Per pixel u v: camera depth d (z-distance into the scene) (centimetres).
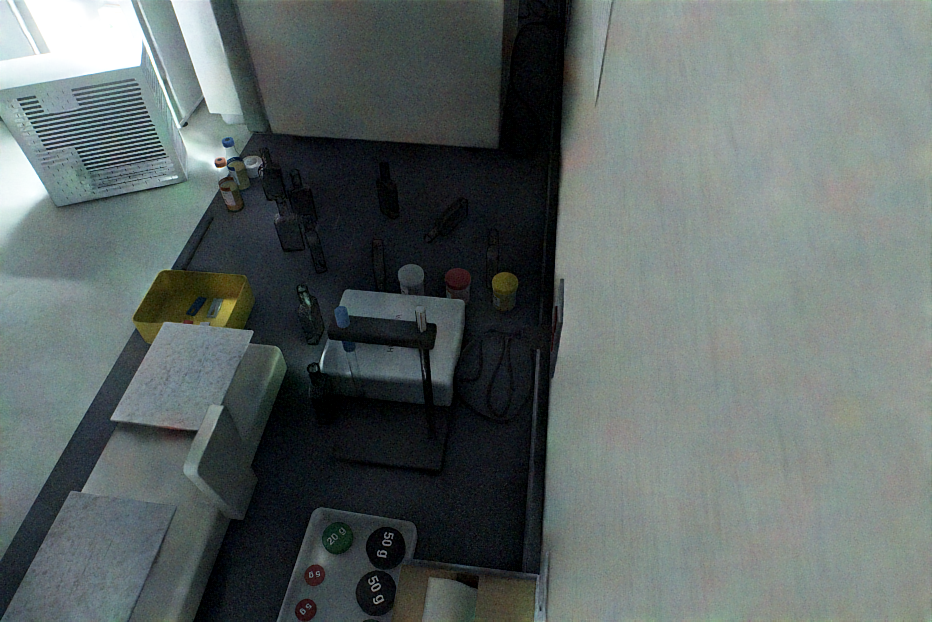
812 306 10.8
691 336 18.4
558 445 63.1
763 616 11.5
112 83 256.2
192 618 73.5
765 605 11.5
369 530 82.5
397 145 139.8
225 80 279.7
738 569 13.0
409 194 128.5
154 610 69.7
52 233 255.1
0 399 202.1
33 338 218.9
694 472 16.8
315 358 101.4
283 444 91.3
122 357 101.7
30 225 258.5
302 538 82.2
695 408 17.3
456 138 132.7
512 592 60.7
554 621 50.1
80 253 247.1
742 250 14.6
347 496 86.0
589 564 34.2
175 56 284.9
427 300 100.2
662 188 24.3
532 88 155.5
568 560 44.5
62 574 68.3
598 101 53.6
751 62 15.1
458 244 118.7
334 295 110.4
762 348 12.9
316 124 134.4
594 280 44.8
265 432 92.6
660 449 20.8
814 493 10.1
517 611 59.5
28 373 208.9
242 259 116.4
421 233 120.8
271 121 135.2
